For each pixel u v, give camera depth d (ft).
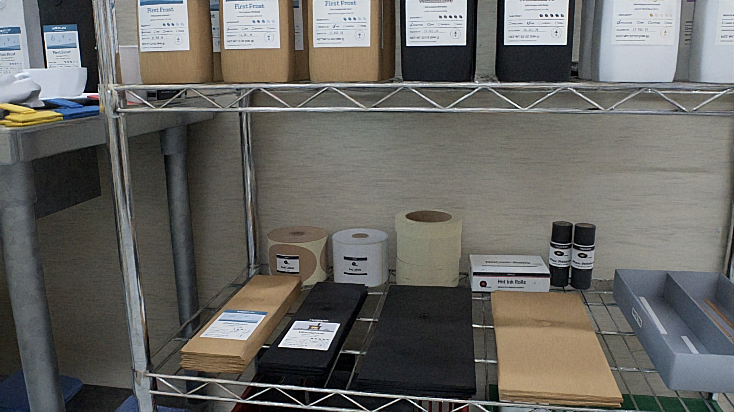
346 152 3.596
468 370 2.345
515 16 2.027
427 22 2.073
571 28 2.019
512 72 2.079
